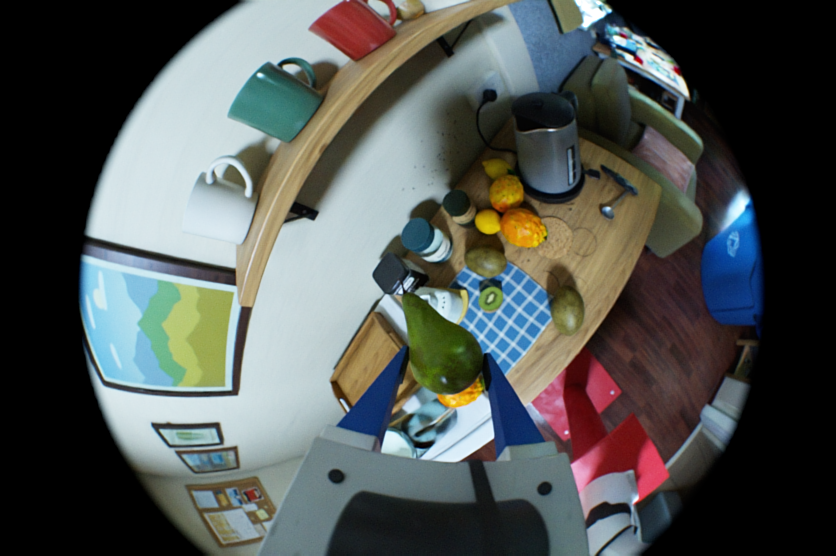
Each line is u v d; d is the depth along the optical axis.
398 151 0.394
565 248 0.386
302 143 0.147
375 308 0.712
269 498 0.737
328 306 0.556
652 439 0.523
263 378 0.523
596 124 0.505
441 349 0.149
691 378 0.442
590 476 0.247
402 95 0.299
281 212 0.168
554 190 0.371
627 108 0.386
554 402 0.991
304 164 0.154
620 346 0.837
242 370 0.443
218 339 0.336
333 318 0.599
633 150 0.491
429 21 0.100
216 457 0.492
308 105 0.144
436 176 0.511
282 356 0.536
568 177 0.325
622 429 0.243
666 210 0.399
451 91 0.343
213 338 0.323
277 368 0.547
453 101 0.368
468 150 0.511
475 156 0.544
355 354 0.687
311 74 0.139
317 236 0.406
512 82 0.372
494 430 0.108
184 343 0.259
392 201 0.479
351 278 0.552
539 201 0.426
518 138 0.305
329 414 1.049
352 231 0.460
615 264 0.325
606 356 0.879
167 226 0.152
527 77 0.375
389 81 0.262
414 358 0.161
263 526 0.468
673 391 0.528
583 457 0.276
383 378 0.135
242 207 0.179
